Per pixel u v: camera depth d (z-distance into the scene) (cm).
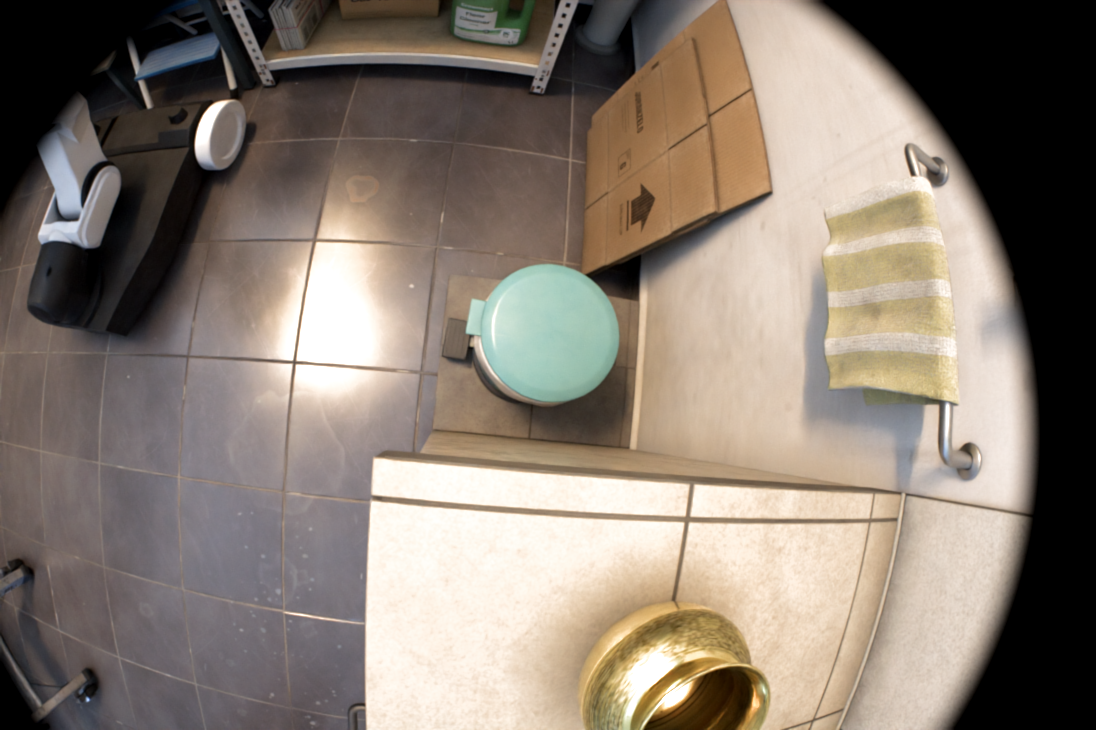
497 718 30.1
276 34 91.5
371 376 111.6
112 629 104.3
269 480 109.6
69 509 102.0
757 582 31.9
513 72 103.5
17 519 98.5
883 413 38.3
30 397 98.7
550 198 114.7
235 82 97.3
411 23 95.9
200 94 101.7
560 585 30.2
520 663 30.1
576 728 30.8
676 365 90.3
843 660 33.7
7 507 97.7
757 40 51.0
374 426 112.0
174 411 106.1
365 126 108.7
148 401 105.0
